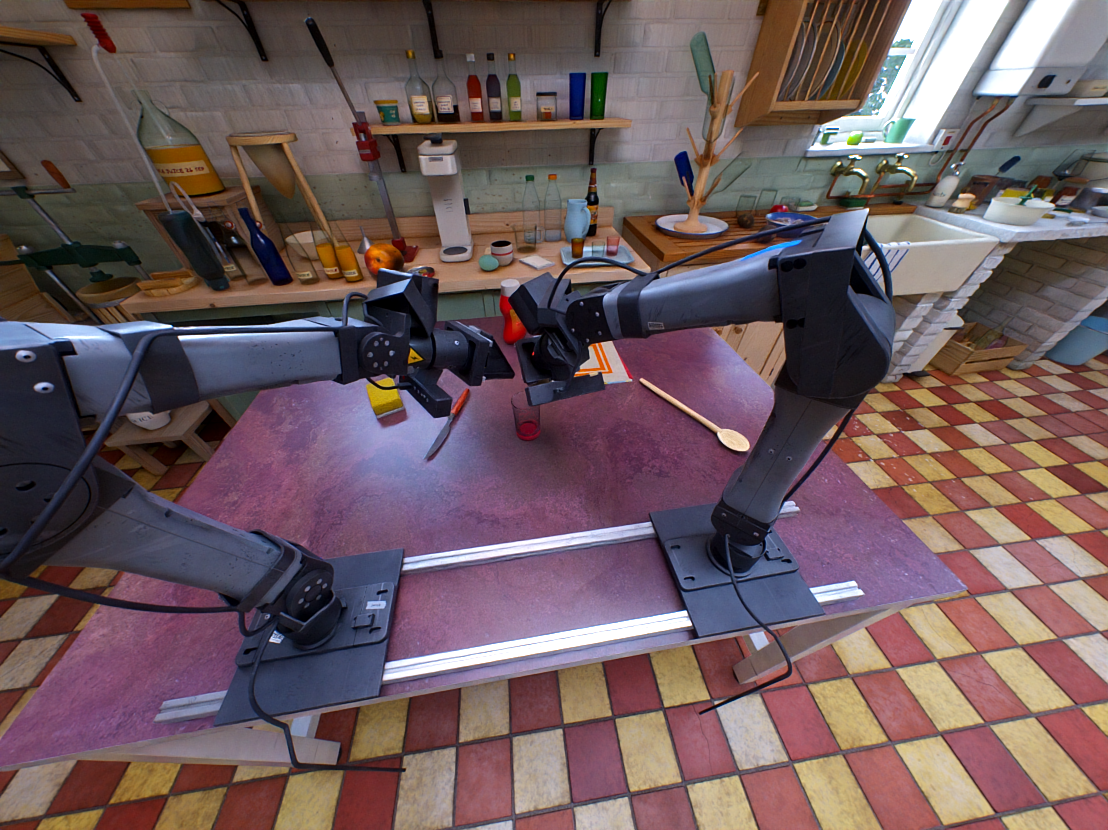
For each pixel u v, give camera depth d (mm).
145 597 526
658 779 932
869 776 930
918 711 1024
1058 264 2000
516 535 591
